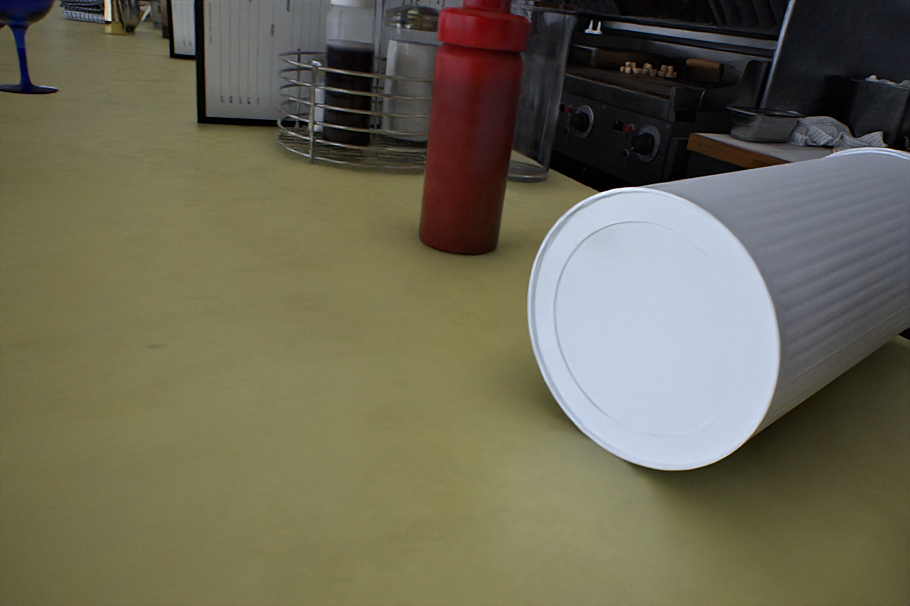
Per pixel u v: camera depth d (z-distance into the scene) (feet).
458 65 1.419
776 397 0.753
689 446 0.839
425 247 1.605
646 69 7.370
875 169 1.133
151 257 1.358
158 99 2.980
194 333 1.094
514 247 1.681
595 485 0.855
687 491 0.866
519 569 0.712
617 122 6.255
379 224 1.724
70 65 3.597
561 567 0.721
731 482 0.895
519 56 1.461
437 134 1.502
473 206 1.533
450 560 0.712
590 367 0.937
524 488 0.834
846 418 1.088
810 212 0.873
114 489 0.750
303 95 2.690
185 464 0.802
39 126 2.264
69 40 4.644
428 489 0.811
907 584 0.758
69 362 0.973
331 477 0.811
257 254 1.439
